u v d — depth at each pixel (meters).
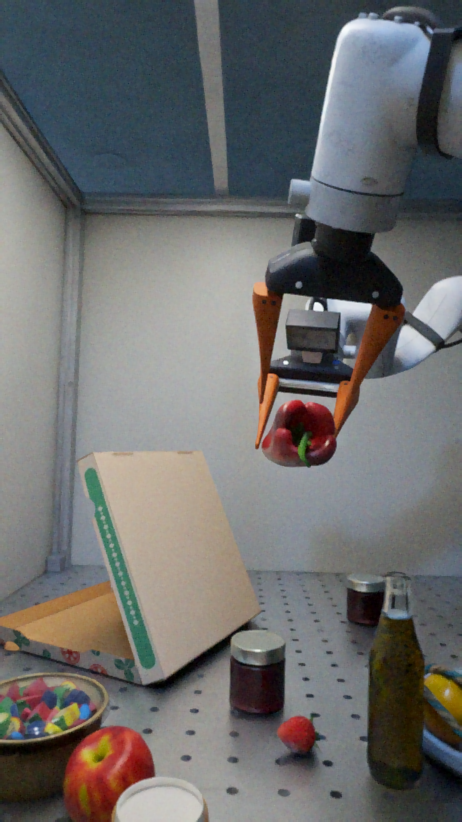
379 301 0.464
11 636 0.850
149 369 1.437
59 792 0.515
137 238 1.455
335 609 1.102
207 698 0.710
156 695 0.715
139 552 0.791
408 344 0.872
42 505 1.307
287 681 0.767
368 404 1.423
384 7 1.707
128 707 0.681
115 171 2.821
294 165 2.711
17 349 1.140
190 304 1.444
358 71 0.359
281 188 2.963
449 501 1.408
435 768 0.569
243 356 1.435
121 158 2.675
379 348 0.502
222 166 1.268
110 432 1.431
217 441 1.425
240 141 2.505
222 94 1.001
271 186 2.943
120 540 0.769
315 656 0.859
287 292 0.461
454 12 1.719
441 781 0.548
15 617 0.948
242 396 1.430
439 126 0.359
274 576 1.355
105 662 0.766
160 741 0.607
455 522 1.405
